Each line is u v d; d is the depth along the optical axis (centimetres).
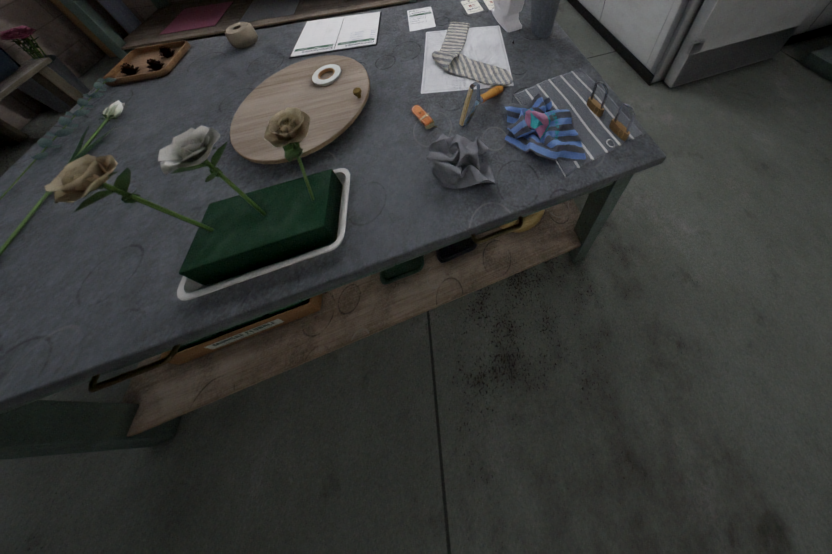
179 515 79.5
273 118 44.5
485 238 66.1
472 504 80.3
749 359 100.8
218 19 232.8
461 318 109.7
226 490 82.3
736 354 101.8
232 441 88.7
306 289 52.7
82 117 82.9
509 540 76.3
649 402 93.8
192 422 91.6
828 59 203.1
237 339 89.8
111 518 79.2
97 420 72.5
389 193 65.6
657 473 83.8
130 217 62.3
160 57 102.4
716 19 165.4
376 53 103.5
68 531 77.9
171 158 39.9
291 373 99.4
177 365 87.5
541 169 69.6
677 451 86.6
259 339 91.6
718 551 74.9
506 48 104.9
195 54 104.0
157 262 56.0
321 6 247.4
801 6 187.7
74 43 212.2
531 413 92.3
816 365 99.6
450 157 69.7
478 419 91.5
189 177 69.0
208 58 102.3
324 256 56.5
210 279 52.2
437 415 92.2
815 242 127.6
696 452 86.4
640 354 102.0
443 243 59.7
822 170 152.7
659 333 106.0
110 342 47.6
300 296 53.3
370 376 98.7
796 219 134.8
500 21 114.6
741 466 84.5
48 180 68.7
